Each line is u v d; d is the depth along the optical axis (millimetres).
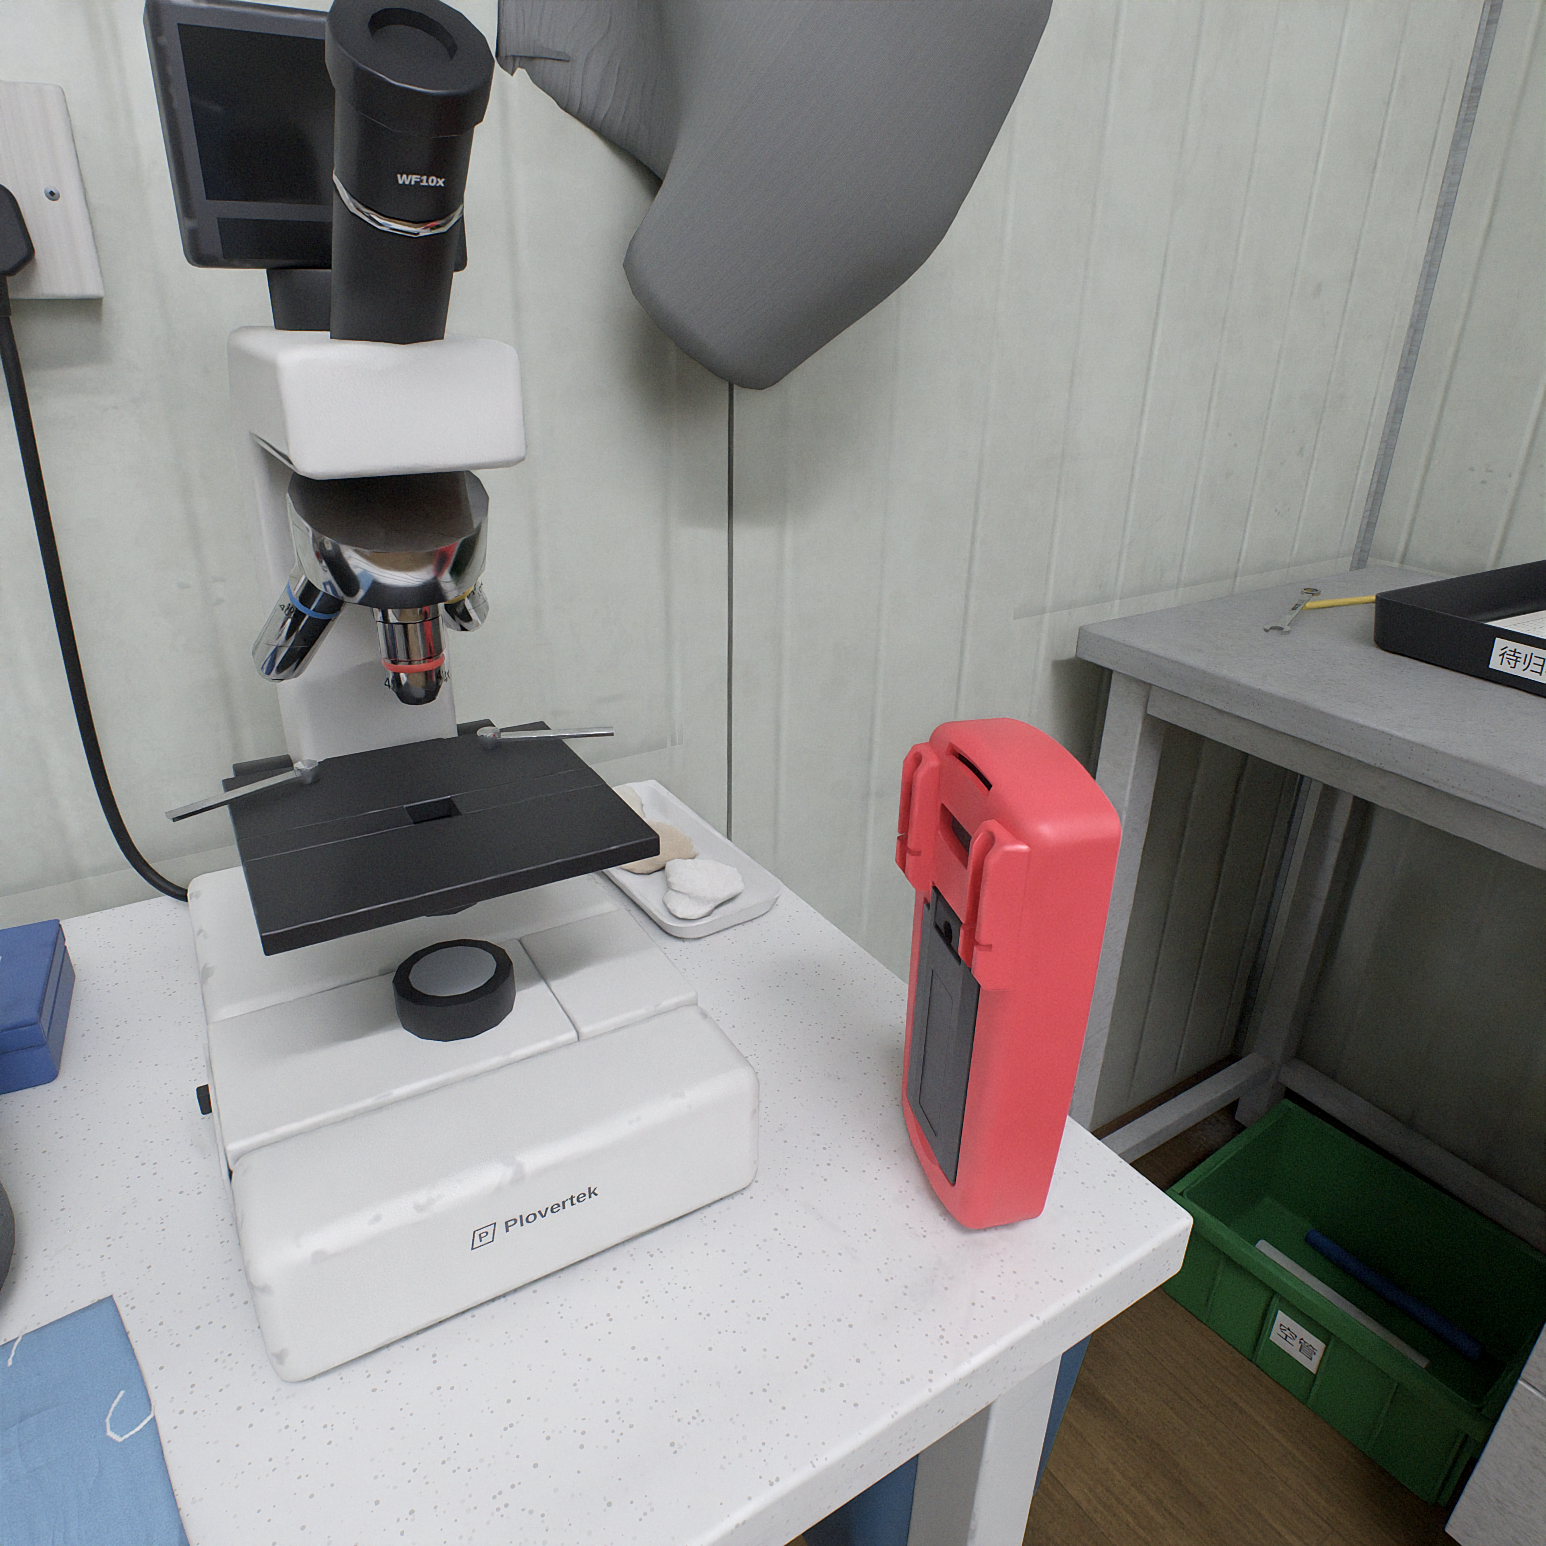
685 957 535
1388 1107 1320
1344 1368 1039
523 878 328
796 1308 350
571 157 596
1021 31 496
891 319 752
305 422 264
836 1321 346
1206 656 848
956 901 346
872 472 791
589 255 621
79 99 472
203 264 308
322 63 303
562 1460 302
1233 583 1097
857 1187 399
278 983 407
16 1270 356
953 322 782
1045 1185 363
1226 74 841
